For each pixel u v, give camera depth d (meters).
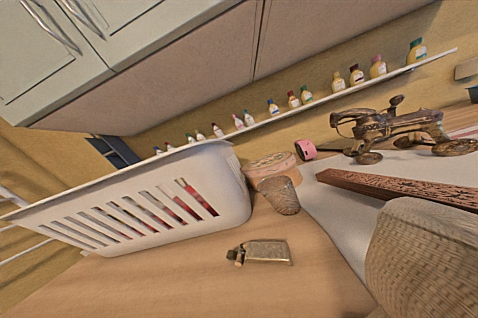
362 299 0.081
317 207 0.181
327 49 0.438
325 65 0.457
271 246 0.135
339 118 0.257
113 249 0.226
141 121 0.483
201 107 0.533
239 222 0.196
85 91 0.267
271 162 0.255
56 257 0.590
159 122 0.549
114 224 0.189
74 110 0.307
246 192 0.265
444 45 0.422
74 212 0.173
